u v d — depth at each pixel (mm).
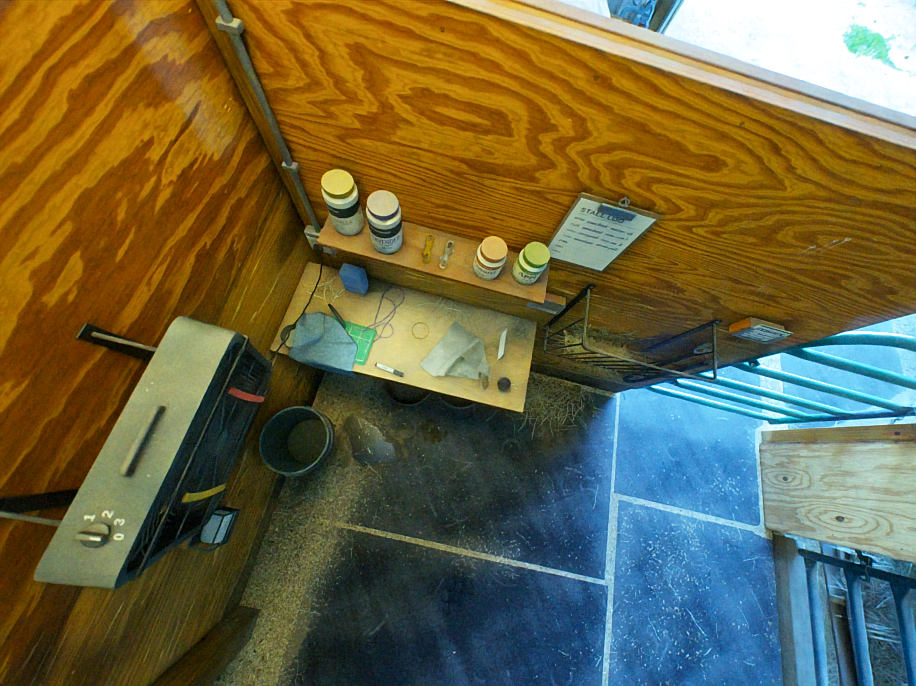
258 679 1780
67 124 574
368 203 943
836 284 993
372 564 2005
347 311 1566
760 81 633
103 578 584
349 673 1837
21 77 505
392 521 2087
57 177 579
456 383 1533
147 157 724
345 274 1444
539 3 607
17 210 539
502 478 2253
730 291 1131
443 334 1596
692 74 604
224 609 1689
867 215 770
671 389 2624
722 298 1176
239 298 1165
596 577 2148
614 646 2046
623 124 702
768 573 2300
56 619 790
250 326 1275
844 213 778
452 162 888
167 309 877
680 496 2379
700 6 4355
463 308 1651
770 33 4385
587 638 2039
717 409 2626
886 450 1876
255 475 1648
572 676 1971
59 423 685
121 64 631
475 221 1085
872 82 4361
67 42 547
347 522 2053
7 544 647
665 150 733
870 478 1912
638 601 2139
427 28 619
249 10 657
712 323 1328
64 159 582
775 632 2193
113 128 645
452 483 2201
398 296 1624
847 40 4558
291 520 2018
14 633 703
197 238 915
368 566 1999
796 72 4192
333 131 880
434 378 1526
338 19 638
